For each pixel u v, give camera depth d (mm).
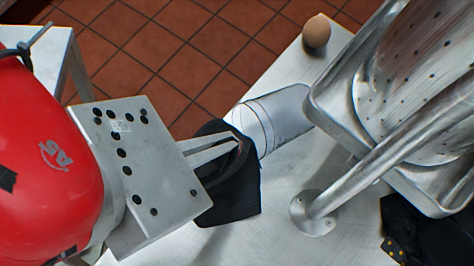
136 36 1578
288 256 520
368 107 363
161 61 1550
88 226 184
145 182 282
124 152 280
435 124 251
